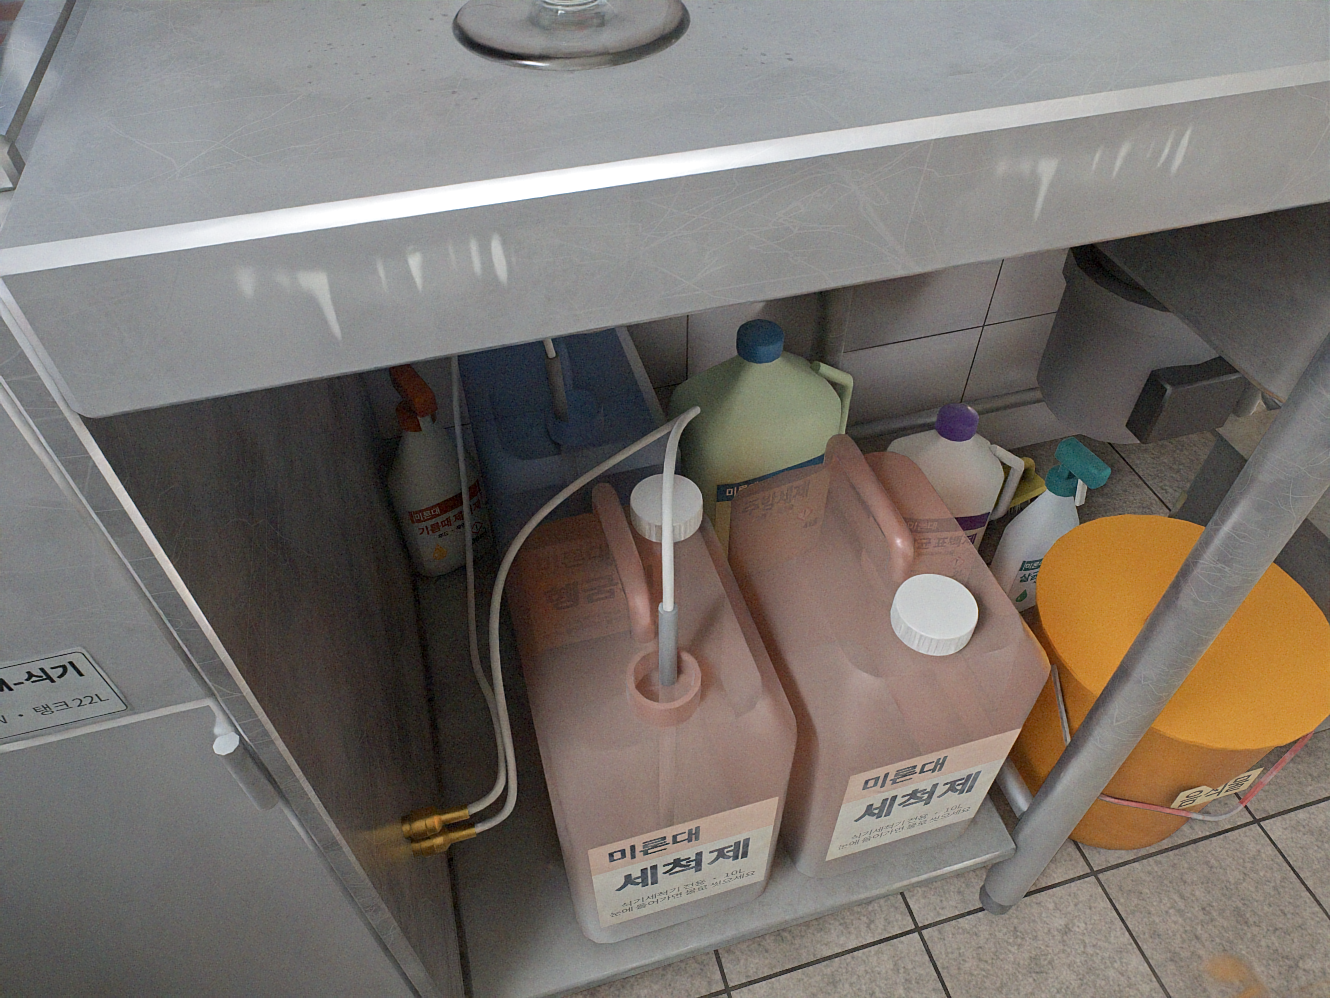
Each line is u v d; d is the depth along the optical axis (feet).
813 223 0.822
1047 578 2.888
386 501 3.073
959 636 1.960
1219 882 3.100
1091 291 2.683
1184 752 2.599
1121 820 2.986
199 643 1.040
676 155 0.752
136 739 1.148
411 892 1.957
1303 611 2.790
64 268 0.668
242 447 1.343
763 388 2.882
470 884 2.629
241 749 1.191
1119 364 2.760
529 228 0.748
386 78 0.890
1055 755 2.968
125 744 1.149
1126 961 2.933
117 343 0.720
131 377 0.743
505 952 2.503
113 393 0.749
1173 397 2.668
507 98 0.857
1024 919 3.023
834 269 0.865
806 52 0.926
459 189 0.719
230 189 0.716
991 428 4.393
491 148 0.760
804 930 3.005
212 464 1.175
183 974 1.646
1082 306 2.774
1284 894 3.072
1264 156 0.915
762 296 0.864
